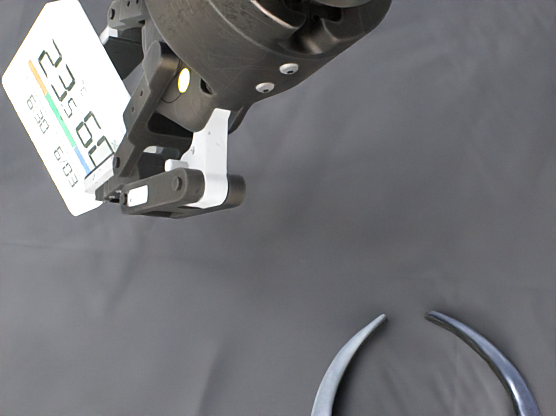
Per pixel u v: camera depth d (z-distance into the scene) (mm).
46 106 407
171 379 572
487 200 606
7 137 631
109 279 594
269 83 281
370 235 600
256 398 566
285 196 611
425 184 611
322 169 616
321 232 601
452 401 562
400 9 656
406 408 562
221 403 566
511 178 611
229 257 597
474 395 563
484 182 610
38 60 396
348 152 620
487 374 567
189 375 572
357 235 600
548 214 601
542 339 574
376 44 647
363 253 596
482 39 646
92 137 386
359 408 562
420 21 653
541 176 610
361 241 599
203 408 565
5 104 639
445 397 563
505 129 623
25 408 568
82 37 371
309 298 587
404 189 610
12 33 658
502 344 573
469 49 644
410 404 562
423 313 581
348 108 631
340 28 261
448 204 606
